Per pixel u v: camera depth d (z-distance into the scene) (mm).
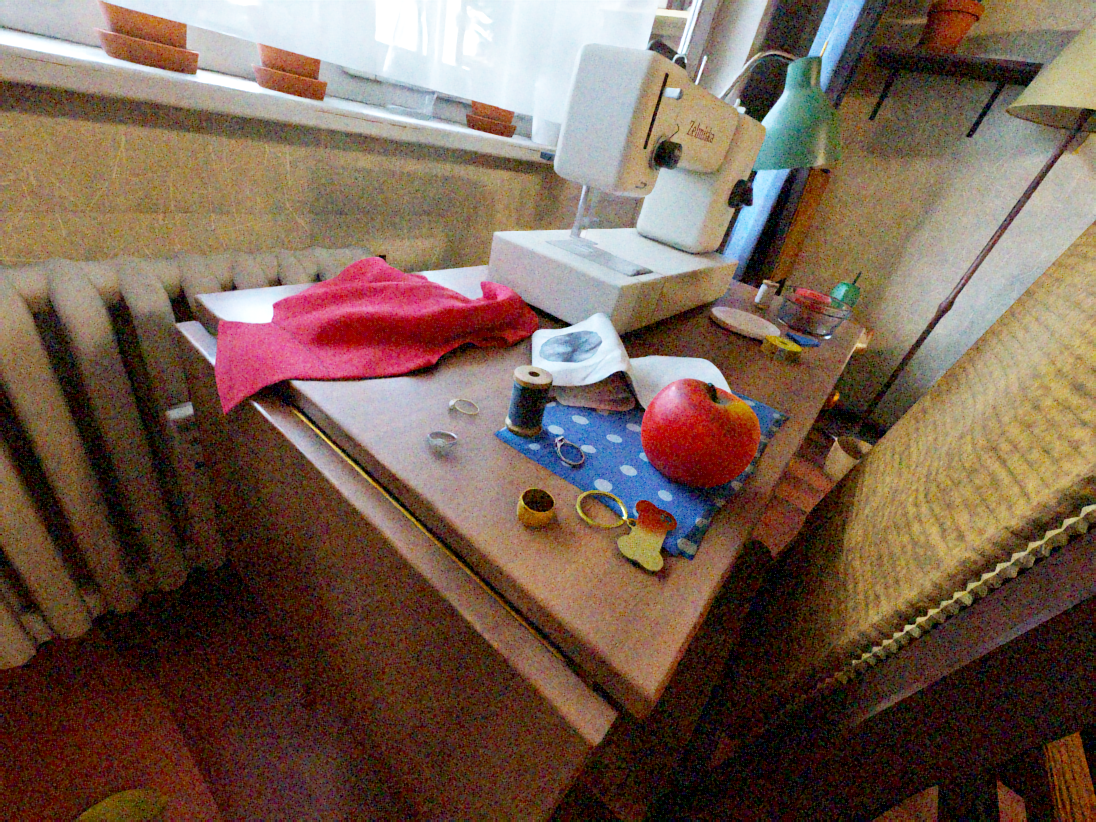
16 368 466
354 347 369
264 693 795
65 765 667
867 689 242
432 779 322
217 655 828
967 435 276
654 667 198
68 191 555
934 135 1824
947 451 289
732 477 288
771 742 296
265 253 655
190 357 381
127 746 699
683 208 657
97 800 644
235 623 881
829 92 1739
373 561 270
